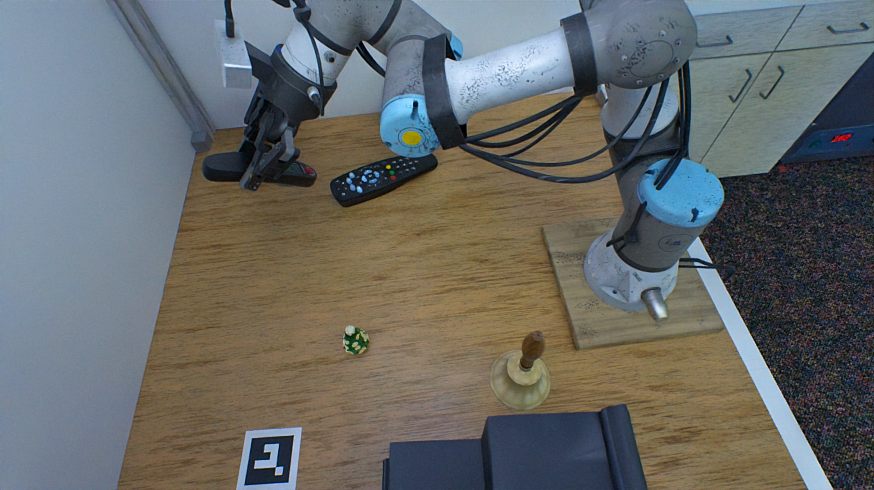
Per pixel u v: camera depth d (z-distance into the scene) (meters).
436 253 0.729
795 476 0.545
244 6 0.710
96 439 0.535
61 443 0.486
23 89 0.492
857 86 1.506
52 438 0.475
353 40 0.471
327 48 0.464
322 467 0.564
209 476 0.562
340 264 0.723
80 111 0.574
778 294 1.628
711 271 0.702
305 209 0.786
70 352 0.512
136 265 0.647
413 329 0.660
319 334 0.659
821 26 1.258
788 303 1.608
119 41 0.672
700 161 1.702
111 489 0.549
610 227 0.729
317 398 0.610
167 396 0.617
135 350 0.623
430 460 0.459
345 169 0.834
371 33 0.466
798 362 1.493
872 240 1.740
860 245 1.729
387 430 0.585
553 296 0.682
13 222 0.460
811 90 1.456
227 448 0.579
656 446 0.566
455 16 0.767
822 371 1.476
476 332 0.654
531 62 0.391
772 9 1.196
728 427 0.576
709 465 0.553
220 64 0.449
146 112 0.719
